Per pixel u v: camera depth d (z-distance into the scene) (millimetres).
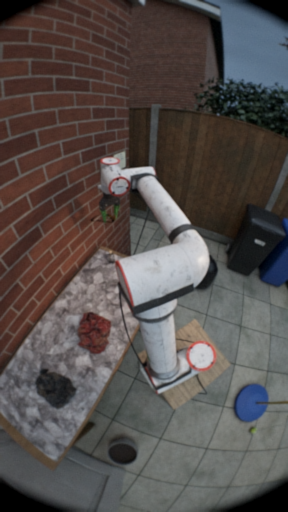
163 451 668
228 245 2232
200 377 583
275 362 1148
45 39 166
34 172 494
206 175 1895
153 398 1045
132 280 288
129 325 752
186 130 1602
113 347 669
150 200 487
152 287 296
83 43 286
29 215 549
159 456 631
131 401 1021
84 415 429
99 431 789
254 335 1414
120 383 1135
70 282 911
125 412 944
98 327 682
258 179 1591
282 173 1367
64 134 535
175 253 330
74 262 941
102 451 644
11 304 556
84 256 1024
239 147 1465
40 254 669
